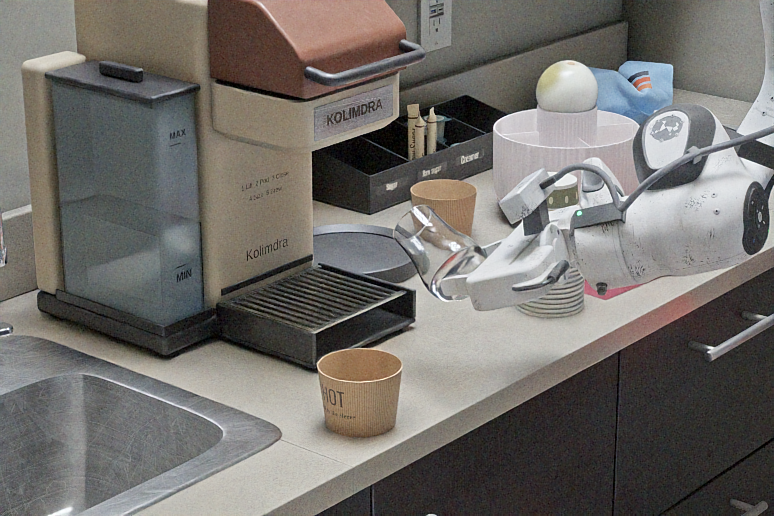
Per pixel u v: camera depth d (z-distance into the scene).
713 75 3.037
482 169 2.653
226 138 2.021
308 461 1.796
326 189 2.520
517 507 2.066
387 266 2.253
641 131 1.863
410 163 2.522
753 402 2.460
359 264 2.260
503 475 2.030
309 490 1.741
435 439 1.880
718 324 2.336
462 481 1.971
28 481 1.981
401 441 1.837
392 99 2.011
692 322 2.283
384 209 2.501
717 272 2.273
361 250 2.306
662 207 1.811
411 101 2.704
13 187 2.193
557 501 2.129
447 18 2.750
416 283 2.243
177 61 1.996
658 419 2.271
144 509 1.705
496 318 2.137
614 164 2.372
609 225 1.830
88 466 2.008
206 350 2.053
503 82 2.868
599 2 3.061
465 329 2.106
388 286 2.116
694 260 1.805
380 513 1.870
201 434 1.890
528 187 1.867
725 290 2.288
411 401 1.924
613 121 2.498
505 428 2.012
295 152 1.935
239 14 1.920
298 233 2.147
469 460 1.972
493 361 2.021
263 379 1.979
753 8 2.957
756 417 2.477
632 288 2.222
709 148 1.804
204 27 1.964
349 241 2.337
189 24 1.969
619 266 1.831
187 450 1.910
